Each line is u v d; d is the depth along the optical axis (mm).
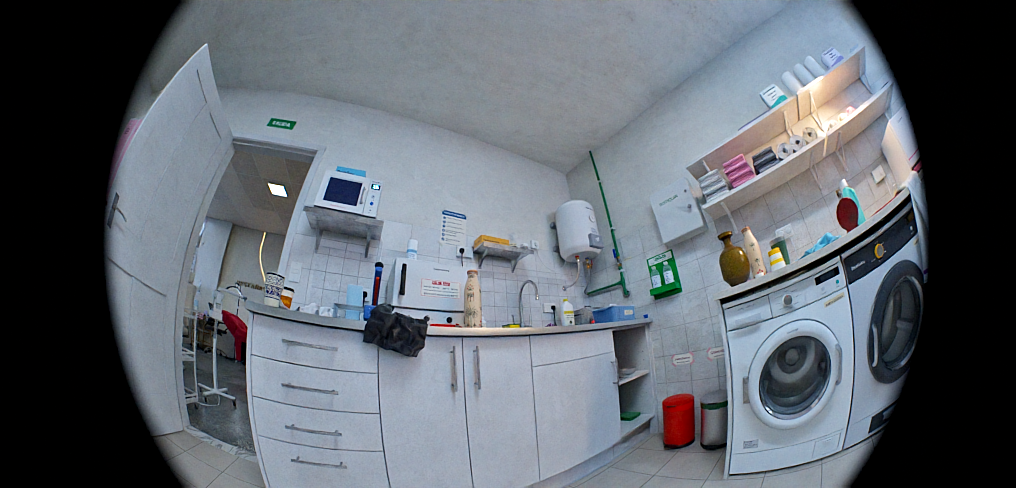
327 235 1232
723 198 1090
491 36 1315
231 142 928
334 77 1333
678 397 1163
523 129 2143
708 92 1365
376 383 681
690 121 1524
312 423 493
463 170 1988
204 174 677
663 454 979
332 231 1245
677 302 1496
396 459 591
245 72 881
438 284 1151
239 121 957
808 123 694
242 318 3043
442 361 840
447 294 1158
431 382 785
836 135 448
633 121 2026
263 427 370
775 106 809
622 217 2039
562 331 1142
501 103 1861
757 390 559
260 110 1089
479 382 839
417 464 619
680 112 1601
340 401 585
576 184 2607
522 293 1847
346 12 908
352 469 490
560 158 2533
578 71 1595
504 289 1776
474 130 2108
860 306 247
